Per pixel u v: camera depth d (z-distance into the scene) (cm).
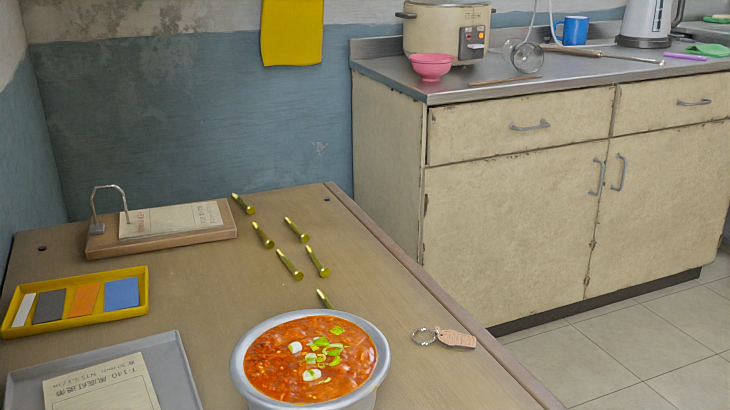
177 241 83.0
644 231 192.1
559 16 208.7
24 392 56.4
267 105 178.3
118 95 160.7
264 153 183.6
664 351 181.9
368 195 186.5
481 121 150.2
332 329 55.4
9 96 106.7
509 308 180.0
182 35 161.6
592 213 179.2
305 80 180.2
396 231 171.1
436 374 58.9
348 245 83.8
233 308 69.6
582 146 167.3
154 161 171.0
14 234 89.3
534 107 155.4
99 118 160.9
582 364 176.6
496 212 163.6
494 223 164.8
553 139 162.1
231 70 170.3
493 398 55.8
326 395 47.8
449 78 155.2
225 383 57.9
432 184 151.4
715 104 183.2
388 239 85.4
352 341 54.1
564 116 160.6
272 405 46.3
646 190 185.1
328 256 80.9
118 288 72.7
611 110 166.7
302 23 163.6
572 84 155.8
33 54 149.2
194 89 168.1
